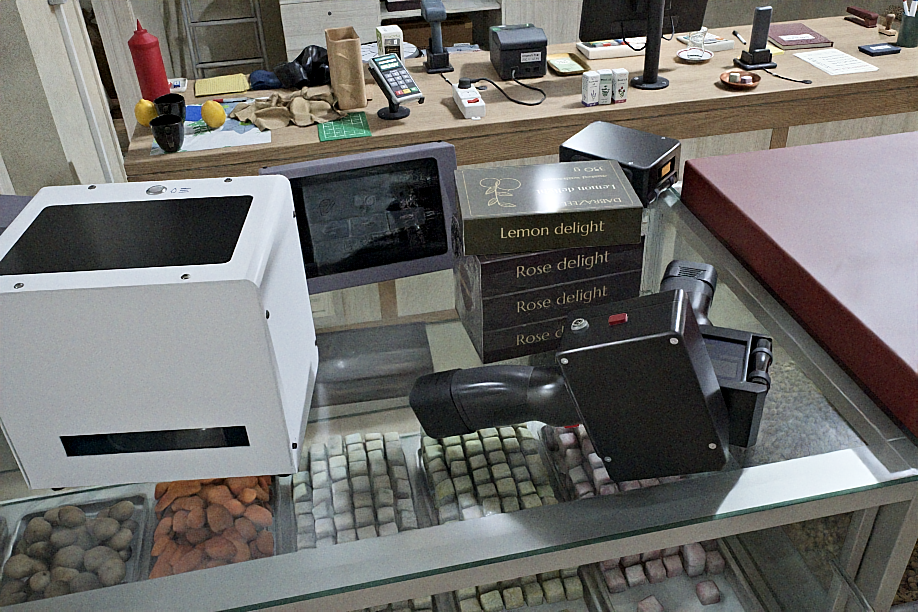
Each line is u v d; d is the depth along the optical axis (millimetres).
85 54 3064
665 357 624
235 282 605
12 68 2463
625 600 1074
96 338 625
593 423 679
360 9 4676
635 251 829
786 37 2685
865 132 2473
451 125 2199
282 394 671
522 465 1174
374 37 4776
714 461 666
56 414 664
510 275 802
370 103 2357
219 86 2504
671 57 2608
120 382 649
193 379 651
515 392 699
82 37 3057
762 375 720
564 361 653
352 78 2279
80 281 608
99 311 612
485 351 844
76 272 619
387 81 2175
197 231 664
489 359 851
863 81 2374
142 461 696
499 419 719
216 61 4978
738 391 705
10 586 1089
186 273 612
